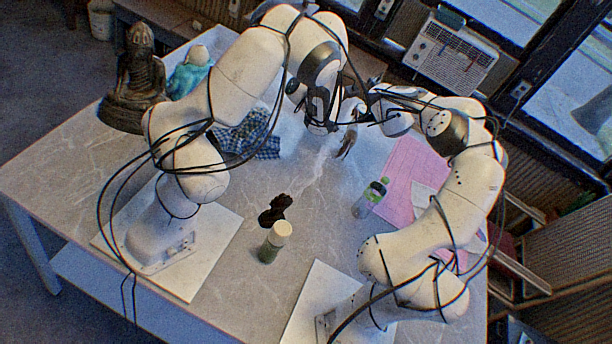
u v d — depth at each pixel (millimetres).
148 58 1020
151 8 2413
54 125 2075
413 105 955
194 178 665
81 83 2367
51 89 2240
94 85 2397
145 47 973
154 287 875
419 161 1613
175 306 887
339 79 859
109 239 896
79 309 1507
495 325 1789
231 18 2516
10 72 2205
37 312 1431
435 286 678
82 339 1435
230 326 879
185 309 873
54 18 2711
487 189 668
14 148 1879
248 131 1326
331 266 1098
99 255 875
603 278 1537
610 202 1776
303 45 666
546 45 1865
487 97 2239
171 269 906
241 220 1076
